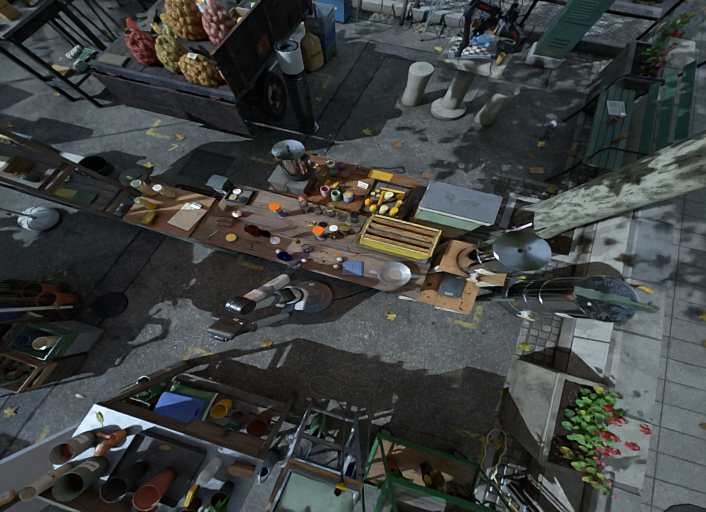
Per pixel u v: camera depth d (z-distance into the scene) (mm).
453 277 1706
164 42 1857
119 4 3406
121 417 1282
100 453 1188
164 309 2258
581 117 2909
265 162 2712
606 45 3099
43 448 1470
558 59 3011
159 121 2865
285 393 2067
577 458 1416
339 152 2753
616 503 1470
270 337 2193
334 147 2772
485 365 2135
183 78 1987
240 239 1554
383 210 1604
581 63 3156
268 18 1880
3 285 2124
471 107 2944
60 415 2014
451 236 1944
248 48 1839
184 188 2463
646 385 1652
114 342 2175
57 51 3175
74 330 2016
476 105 2953
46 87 3003
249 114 2899
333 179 1753
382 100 2968
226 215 1601
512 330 2219
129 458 1228
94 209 1537
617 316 1332
